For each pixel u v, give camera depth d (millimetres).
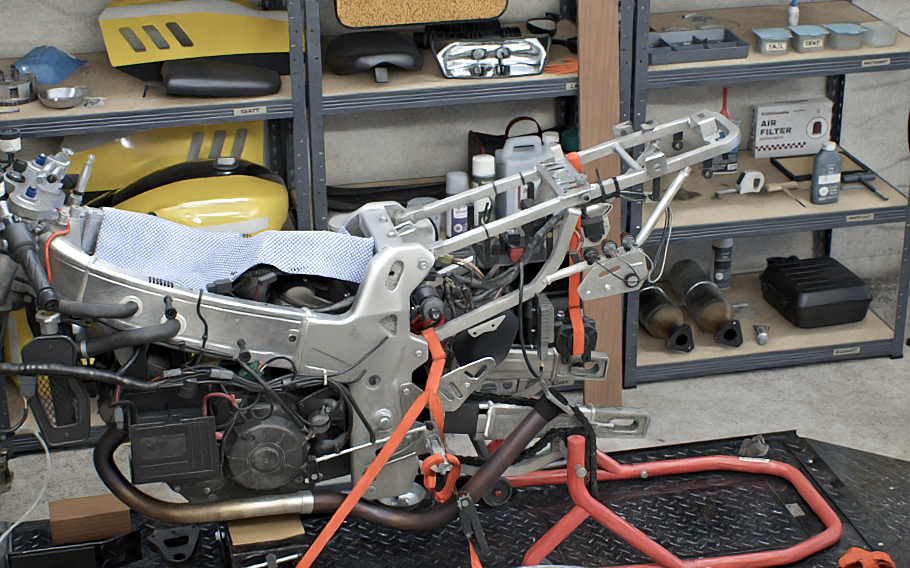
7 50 5064
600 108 4841
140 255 3691
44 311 3403
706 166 3665
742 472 4348
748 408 5136
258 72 4721
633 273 3675
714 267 5726
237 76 4661
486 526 4129
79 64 4954
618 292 3693
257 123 5247
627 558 3997
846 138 5774
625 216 5025
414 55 4760
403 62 4711
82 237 3647
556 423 3755
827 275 5520
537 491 4275
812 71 4972
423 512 3741
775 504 4207
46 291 3179
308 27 4602
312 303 3621
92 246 3674
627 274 3677
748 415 5096
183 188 4828
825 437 4970
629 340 5192
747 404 5159
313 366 3552
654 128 3791
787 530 4100
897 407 5131
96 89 4768
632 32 4805
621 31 4796
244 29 4936
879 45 5075
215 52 4870
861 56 4987
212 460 3497
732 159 5470
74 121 4568
